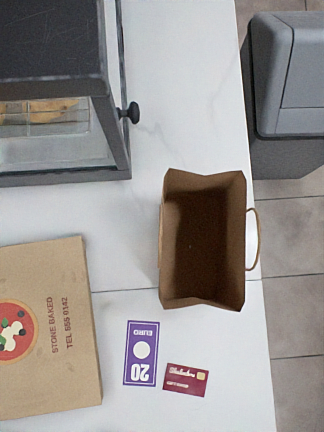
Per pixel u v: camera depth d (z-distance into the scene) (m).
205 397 0.859
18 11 0.416
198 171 0.915
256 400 0.862
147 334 0.869
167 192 0.863
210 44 0.950
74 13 0.418
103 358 0.861
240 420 0.856
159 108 0.928
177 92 0.934
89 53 0.413
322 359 1.759
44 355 0.818
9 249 0.840
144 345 0.866
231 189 0.756
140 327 0.870
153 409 0.853
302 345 1.763
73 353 0.820
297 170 1.665
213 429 0.852
